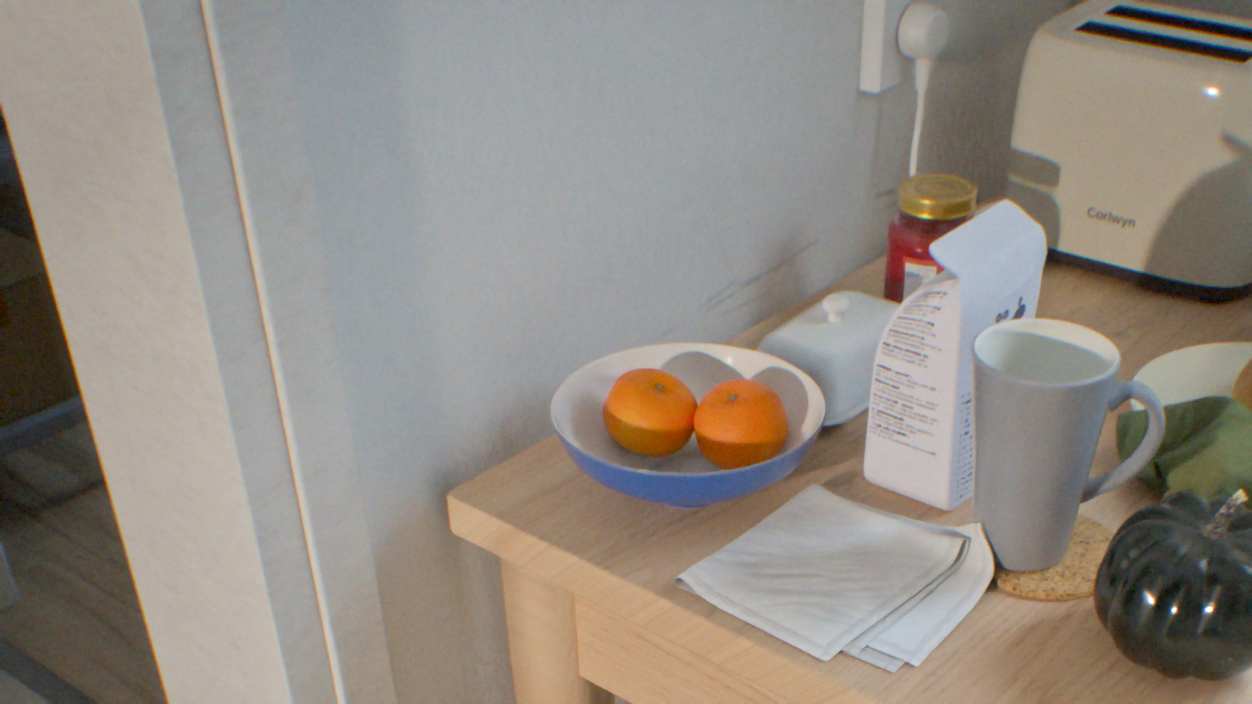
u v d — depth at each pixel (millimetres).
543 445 1120
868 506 1056
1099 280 1342
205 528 1001
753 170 1212
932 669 923
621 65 1058
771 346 1135
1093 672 921
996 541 980
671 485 983
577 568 1014
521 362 1097
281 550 987
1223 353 1202
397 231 966
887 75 1268
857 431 1139
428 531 1091
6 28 862
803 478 1088
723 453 1048
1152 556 877
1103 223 1312
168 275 881
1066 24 1295
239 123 838
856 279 1340
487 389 1081
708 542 1025
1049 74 1279
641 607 991
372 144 925
